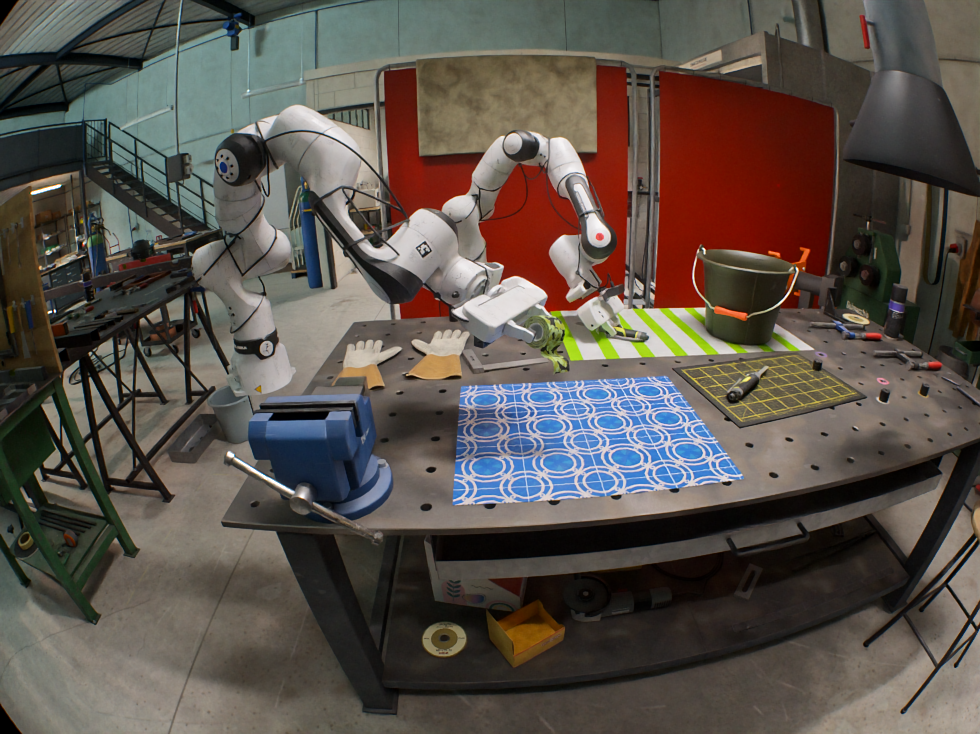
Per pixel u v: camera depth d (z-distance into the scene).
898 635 1.016
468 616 1.206
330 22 6.759
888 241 2.157
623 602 1.157
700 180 2.273
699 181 2.276
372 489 0.718
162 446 2.323
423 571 1.366
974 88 1.439
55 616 1.034
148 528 1.679
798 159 2.213
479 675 1.023
